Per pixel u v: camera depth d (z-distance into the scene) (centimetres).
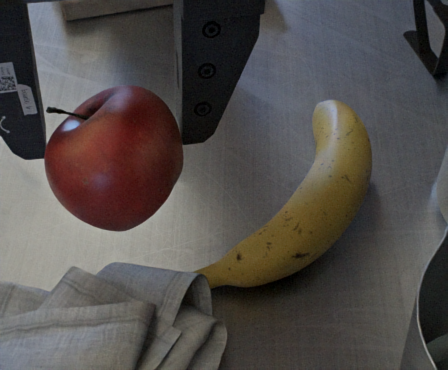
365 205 47.2
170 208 46.7
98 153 35.3
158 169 36.5
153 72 54.8
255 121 51.8
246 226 45.9
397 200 47.5
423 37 56.5
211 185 48.0
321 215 41.8
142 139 35.9
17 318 40.1
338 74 55.1
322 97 53.4
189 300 41.6
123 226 37.6
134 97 36.9
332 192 42.5
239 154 49.8
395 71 55.4
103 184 35.6
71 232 45.4
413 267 44.2
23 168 48.6
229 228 45.8
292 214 41.9
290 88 54.0
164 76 54.5
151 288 40.3
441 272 32.8
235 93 53.5
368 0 60.9
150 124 36.3
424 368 27.2
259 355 40.4
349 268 44.1
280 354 40.5
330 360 40.3
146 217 37.6
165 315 39.5
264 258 41.0
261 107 52.7
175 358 38.6
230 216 46.4
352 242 45.3
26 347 38.5
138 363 38.2
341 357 40.4
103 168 35.4
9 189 47.5
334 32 58.2
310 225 41.5
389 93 53.8
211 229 45.7
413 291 43.2
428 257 44.7
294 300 42.6
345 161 44.0
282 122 51.8
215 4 33.9
